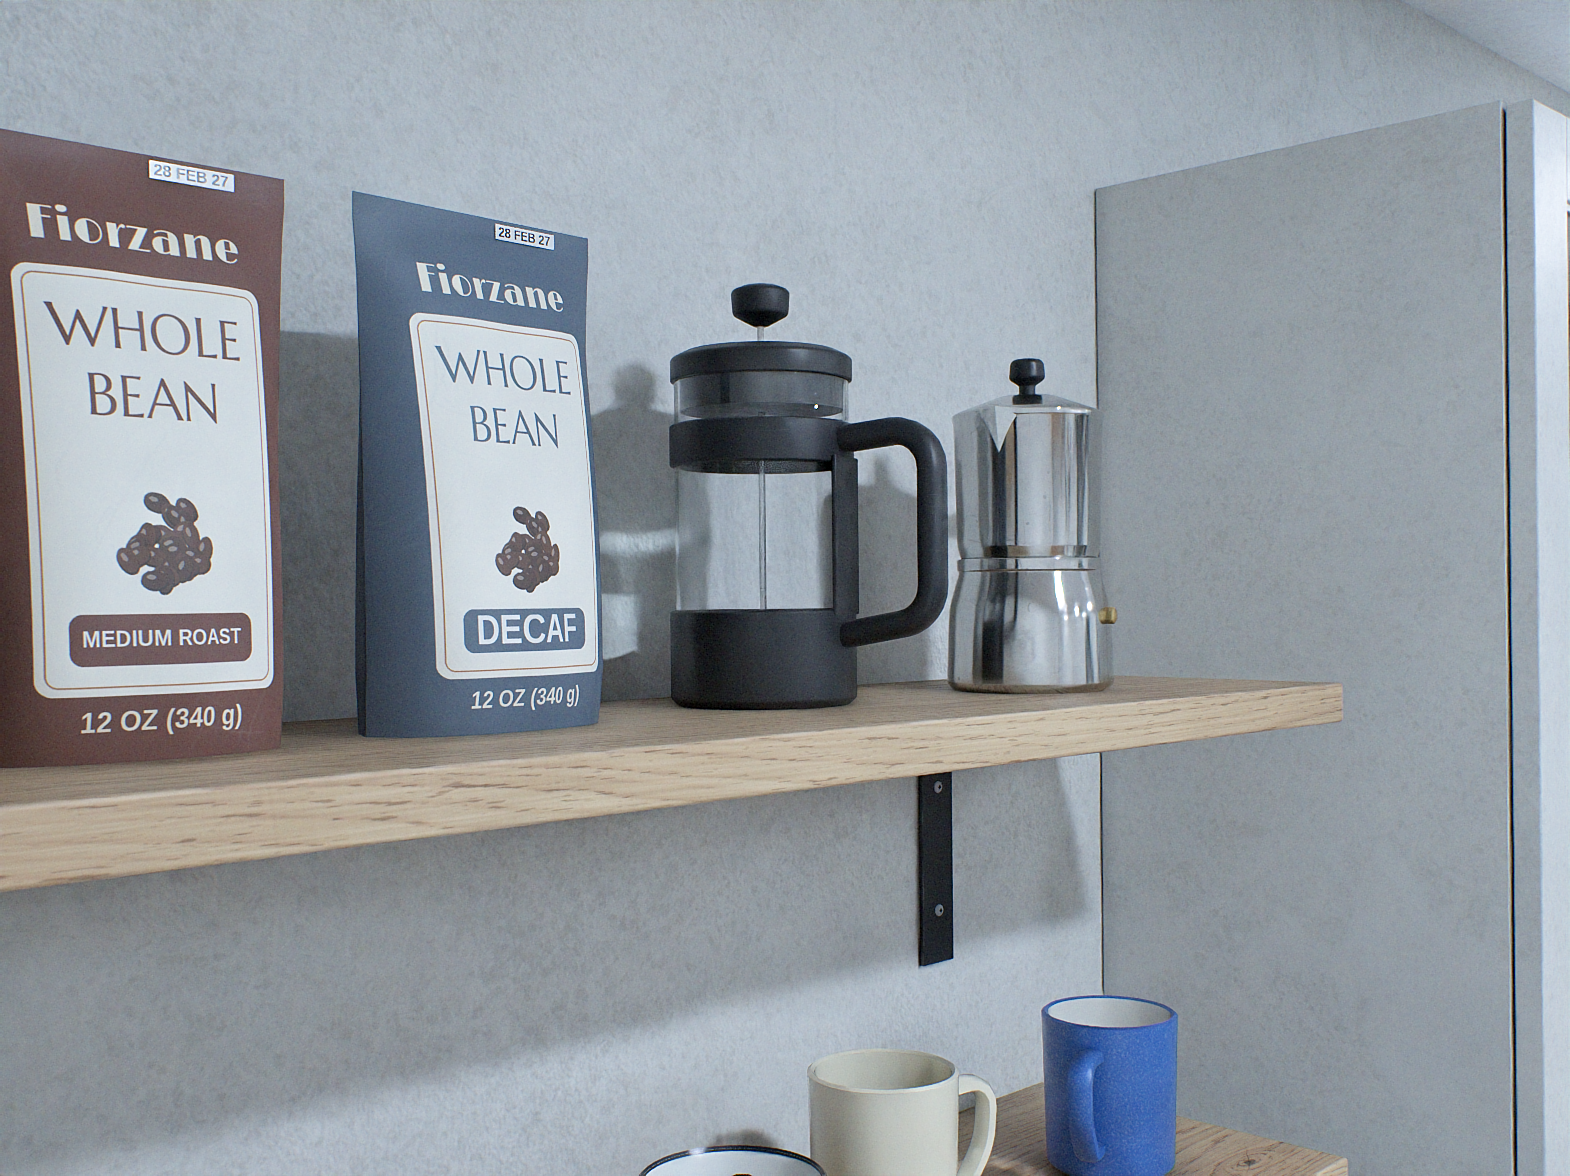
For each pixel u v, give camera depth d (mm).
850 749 719
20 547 577
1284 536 1156
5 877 470
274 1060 786
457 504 695
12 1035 701
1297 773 1150
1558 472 1059
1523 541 1041
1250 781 1176
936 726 760
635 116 948
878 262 1094
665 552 961
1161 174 1226
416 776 566
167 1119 749
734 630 837
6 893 700
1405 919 1095
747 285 873
